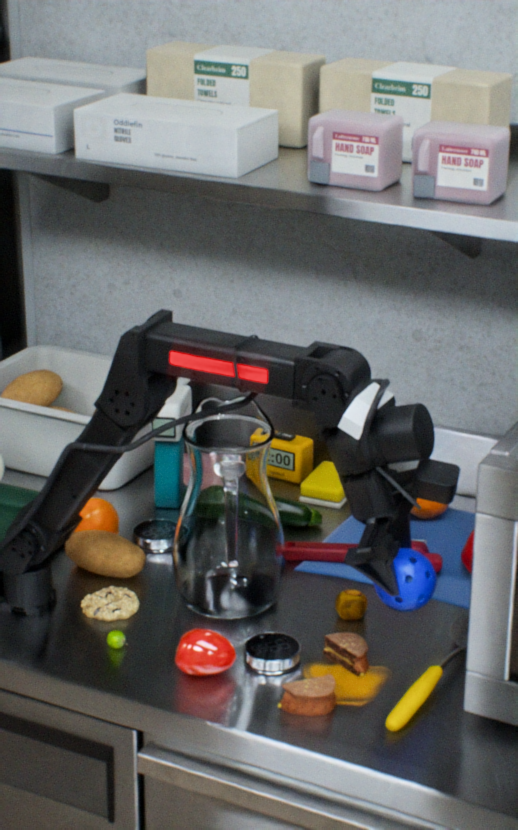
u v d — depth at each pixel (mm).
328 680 1826
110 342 2599
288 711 1813
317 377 1710
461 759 1732
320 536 2217
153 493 2341
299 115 2163
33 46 2475
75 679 1873
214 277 2464
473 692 1769
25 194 2575
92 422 1869
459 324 2297
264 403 2448
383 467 1761
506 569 1697
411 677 1882
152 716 1827
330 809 1733
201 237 2450
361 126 1973
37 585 2001
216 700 1834
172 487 2282
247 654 1890
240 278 2442
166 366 1799
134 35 2385
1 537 2202
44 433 2352
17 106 2139
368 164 1960
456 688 1862
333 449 1744
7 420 2376
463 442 2311
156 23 2361
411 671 1895
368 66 2128
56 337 2647
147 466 2415
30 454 2382
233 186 2008
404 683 1870
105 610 2000
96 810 1929
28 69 2351
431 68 2111
